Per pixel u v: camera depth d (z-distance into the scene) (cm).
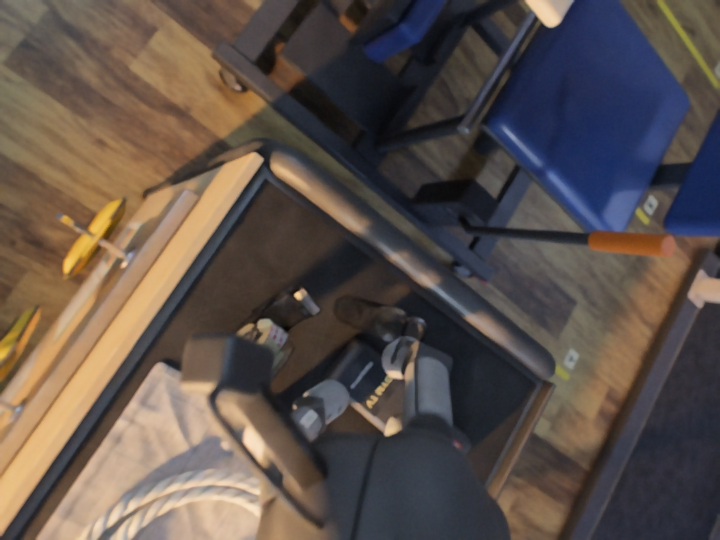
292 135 139.5
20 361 116.6
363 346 47.0
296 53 121.9
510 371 57.0
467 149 164.2
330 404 29.7
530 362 55.9
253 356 16.9
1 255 113.6
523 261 177.5
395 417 31.3
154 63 123.8
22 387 79.5
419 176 157.4
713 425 225.0
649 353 208.3
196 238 41.0
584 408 195.5
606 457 197.8
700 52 209.7
